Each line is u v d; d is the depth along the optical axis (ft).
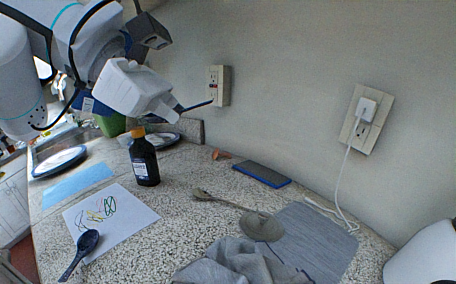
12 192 4.338
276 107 1.126
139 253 1.002
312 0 0.428
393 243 1.063
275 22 0.632
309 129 1.074
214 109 1.524
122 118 2.237
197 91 1.481
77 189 1.477
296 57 0.747
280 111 1.129
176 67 1.387
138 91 0.503
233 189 1.342
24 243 5.543
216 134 1.737
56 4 0.251
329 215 1.199
